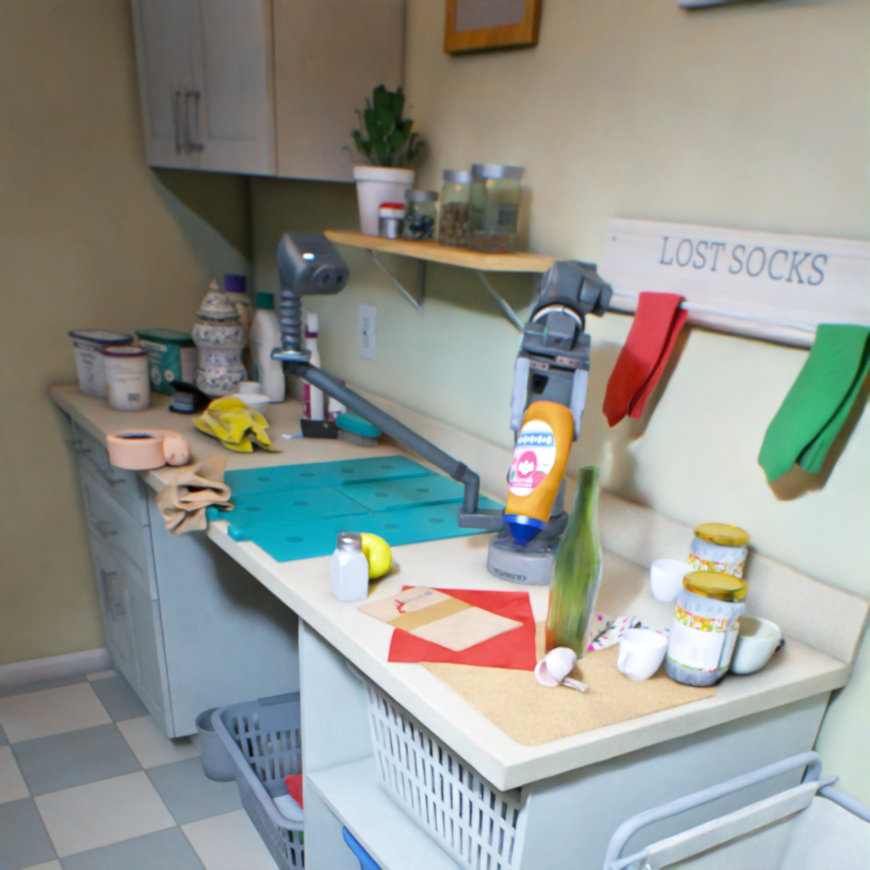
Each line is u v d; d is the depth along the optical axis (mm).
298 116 1824
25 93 2255
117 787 2540
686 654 1197
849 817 1288
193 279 2662
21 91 2249
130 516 2329
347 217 2210
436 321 2007
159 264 2597
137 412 2387
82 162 2385
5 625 2873
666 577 1458
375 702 1588
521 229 1706
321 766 1774
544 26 1536
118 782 2561
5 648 2909
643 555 1621
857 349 1127
